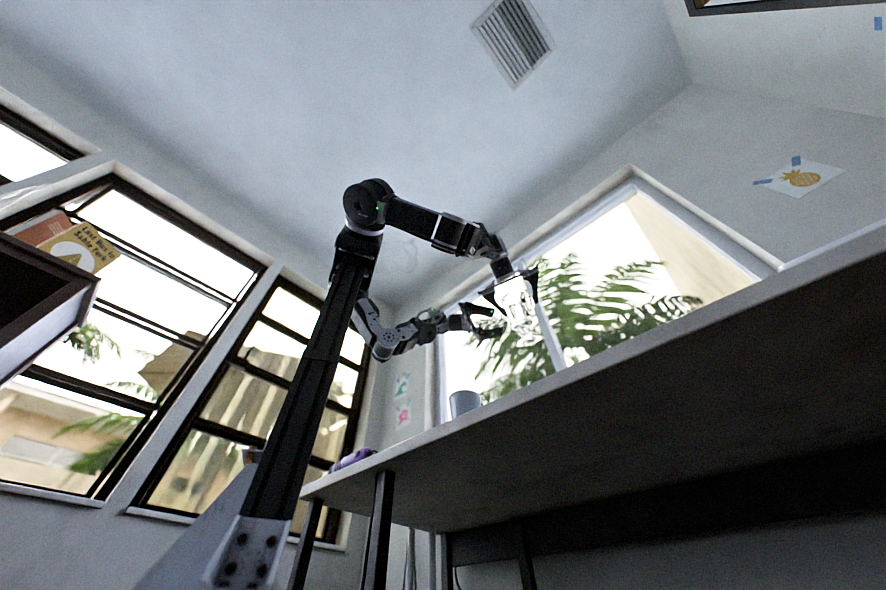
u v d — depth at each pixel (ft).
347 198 2.346
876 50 2.644
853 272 1.050
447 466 2.245
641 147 5.134
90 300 3.325
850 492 1.863
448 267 7.665
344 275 2.313
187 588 0.973
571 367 1.555
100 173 5.097
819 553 1.932
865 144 2.932
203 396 4.498
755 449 1.993
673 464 2.172
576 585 2.678
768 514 2.036
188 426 4.173
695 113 4.690
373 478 2.427
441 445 2.008
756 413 1.687
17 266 3.029
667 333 1.320
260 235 6.603
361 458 2.625
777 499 2.043
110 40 4.826
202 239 6.005
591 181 5.588
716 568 2.187
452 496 2.702
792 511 1.975
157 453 3.607
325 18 4.626
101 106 5.427
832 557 1.893
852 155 2.958
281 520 1.192
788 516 1.975
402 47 4.841
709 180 3.901
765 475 2.136
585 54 4.872
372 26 4.680
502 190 6.348
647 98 5.254
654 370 1.436
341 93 5.257
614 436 1.892
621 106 5.336
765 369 1.421
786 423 1.758
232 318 5.456
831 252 1.082
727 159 3.882
